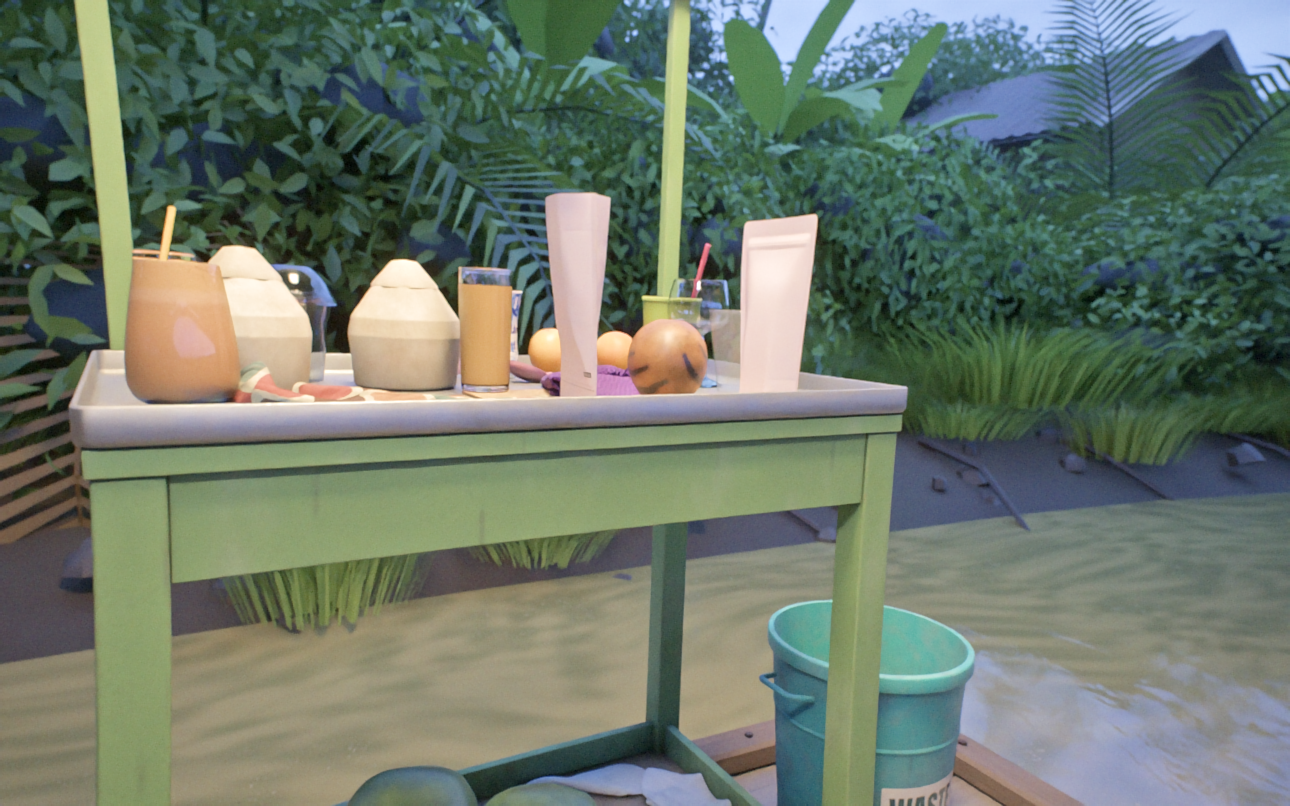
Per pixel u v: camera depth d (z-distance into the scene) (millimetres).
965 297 8534
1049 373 7302
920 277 8119
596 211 818
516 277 5419
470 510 773
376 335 977
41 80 4194
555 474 809
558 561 4124
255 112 4795
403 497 742
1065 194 13239
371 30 5695
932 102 19381
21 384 3520
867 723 1063
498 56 5706
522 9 8096
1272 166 17264
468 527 774
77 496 3968
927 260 8513
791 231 951
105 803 668
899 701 1264
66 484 3928
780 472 945
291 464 688
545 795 1077
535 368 1139
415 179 4259
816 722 1313
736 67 10567
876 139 12151
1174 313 8532
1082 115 12896
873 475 1009
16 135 3815
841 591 1049
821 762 1320
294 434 681
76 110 3998
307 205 5481
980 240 8398
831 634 1069
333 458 702
